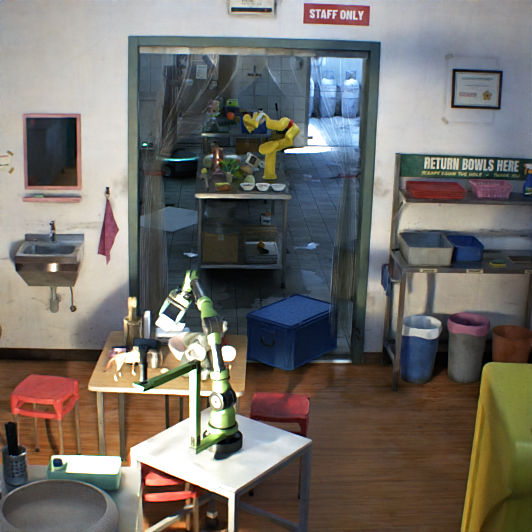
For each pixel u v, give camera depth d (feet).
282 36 19.351
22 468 11.158
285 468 16.836
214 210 29.931
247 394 19.823
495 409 9.756
